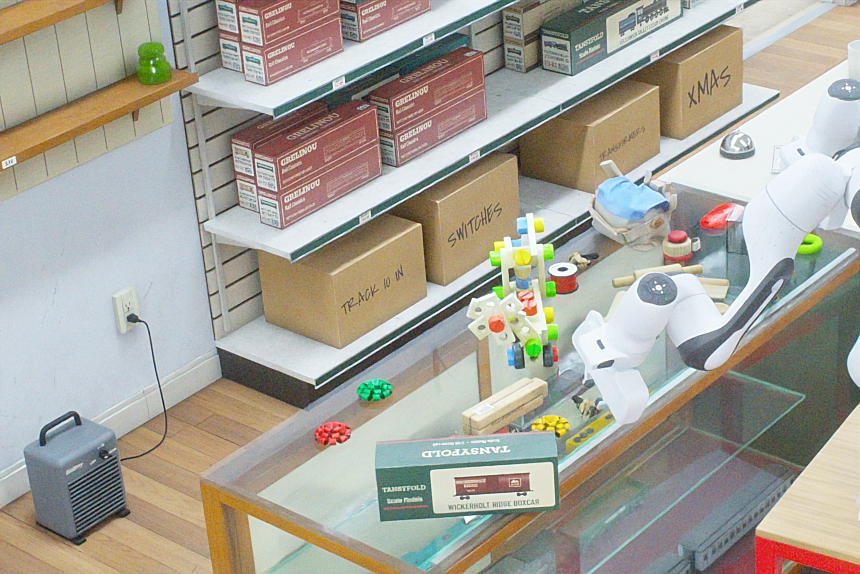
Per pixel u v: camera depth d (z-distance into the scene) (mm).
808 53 7731
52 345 5319
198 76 5458
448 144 5965
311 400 5615
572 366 4252
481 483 3413
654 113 6630
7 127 5002
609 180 4315
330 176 5626
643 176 6571
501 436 3457
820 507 3722
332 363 5622
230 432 5564
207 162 5551
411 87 5800
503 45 6464
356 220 5577
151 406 5645
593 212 4308
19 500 5334
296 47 5387
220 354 5798
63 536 5154
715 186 4604
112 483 5172
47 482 5076
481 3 5798
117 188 5354
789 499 3752
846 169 3385
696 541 4287
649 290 3426
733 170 4674
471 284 5999
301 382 5595
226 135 5598
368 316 5743
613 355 3502
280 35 5326
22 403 5291
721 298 4059
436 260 5955
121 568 5025
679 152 6715
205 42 5445
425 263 5991
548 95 6245
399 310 5846
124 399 5576
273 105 5225
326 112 5734
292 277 5696
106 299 5427
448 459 3404
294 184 5518
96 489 5131
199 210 5592
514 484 3414
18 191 5081
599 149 6421
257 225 5566
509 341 3761
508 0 5850
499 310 3731
